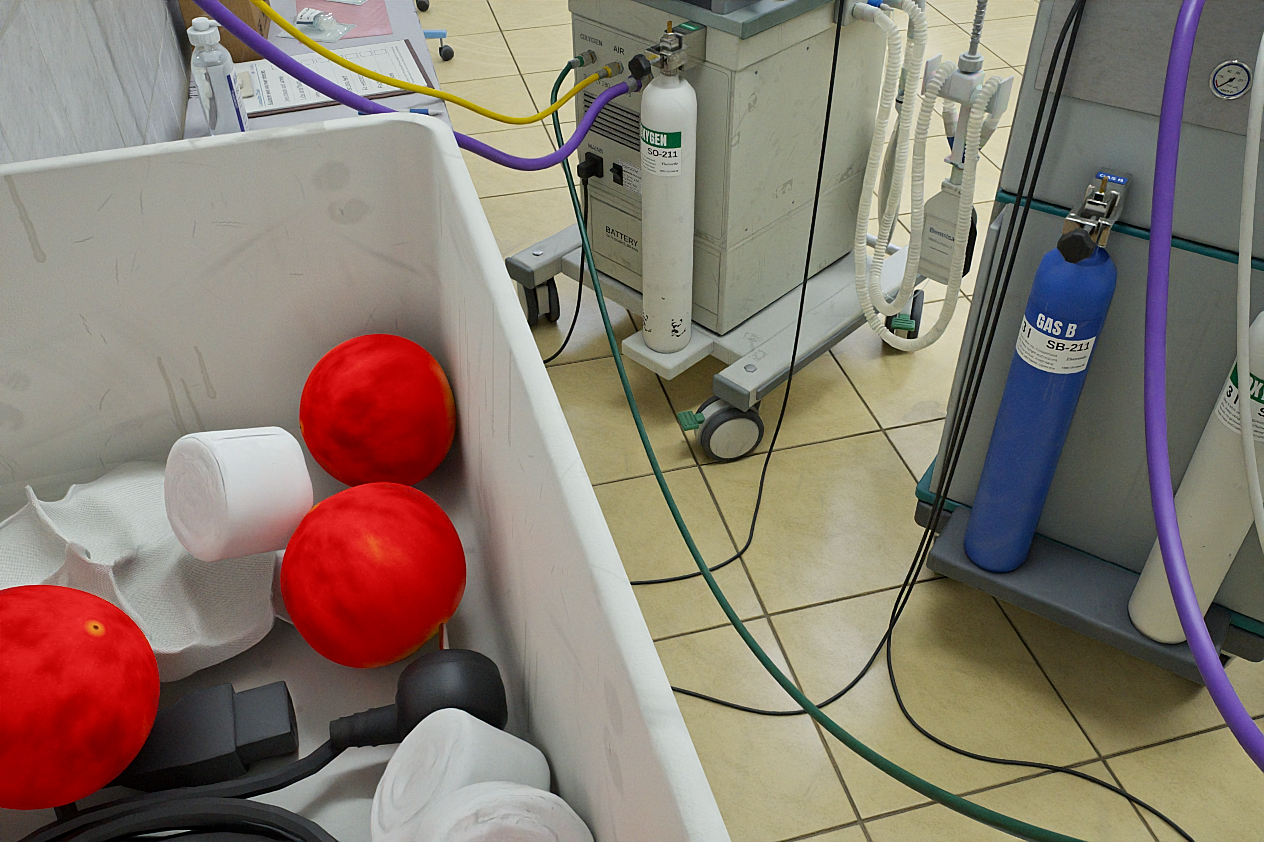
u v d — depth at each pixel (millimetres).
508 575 390
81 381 473
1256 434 1345
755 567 2071
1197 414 1511
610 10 2034
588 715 285
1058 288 1386
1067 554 1754
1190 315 1437
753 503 2201
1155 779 1725
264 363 493
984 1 1826
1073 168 1413
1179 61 1121
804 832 1663
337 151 450
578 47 2145
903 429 2370
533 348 329
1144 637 1626
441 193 437
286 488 399
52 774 325
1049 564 1738
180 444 399
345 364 451
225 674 416
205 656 399
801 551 2101
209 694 384
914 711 1825
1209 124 1291
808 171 2219
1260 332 1295
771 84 1990
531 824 287
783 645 1931
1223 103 1270
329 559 377
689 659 1910
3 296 443
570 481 285
